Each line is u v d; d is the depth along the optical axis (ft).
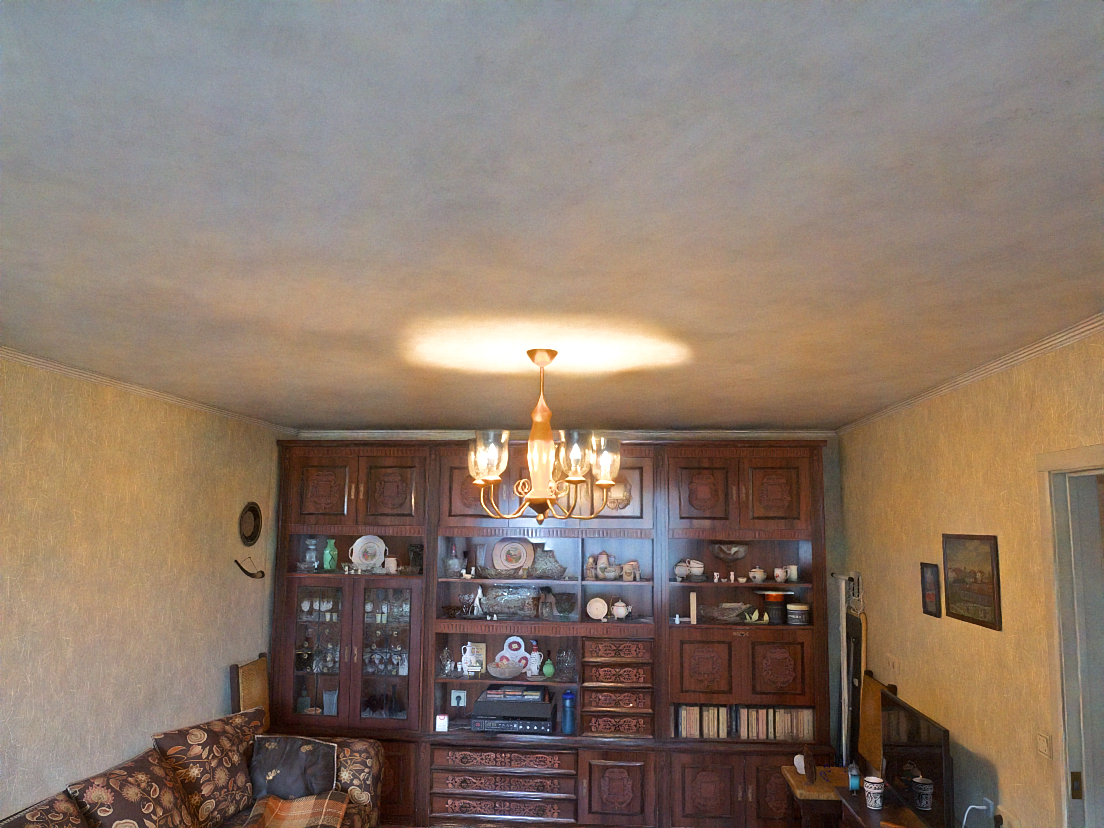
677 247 5.642
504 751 15.049
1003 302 6.906
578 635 15.455
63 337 8.637
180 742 11.421
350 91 3.591
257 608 15.816
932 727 9.597
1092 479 8.189
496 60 3.340
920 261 5.856
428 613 15.819
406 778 15.169
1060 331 7.874
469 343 8.816
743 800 14.551
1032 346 8.470
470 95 3.625
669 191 4.677
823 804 12.843
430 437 17.540
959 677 10.535
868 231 5.268
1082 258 5.705
